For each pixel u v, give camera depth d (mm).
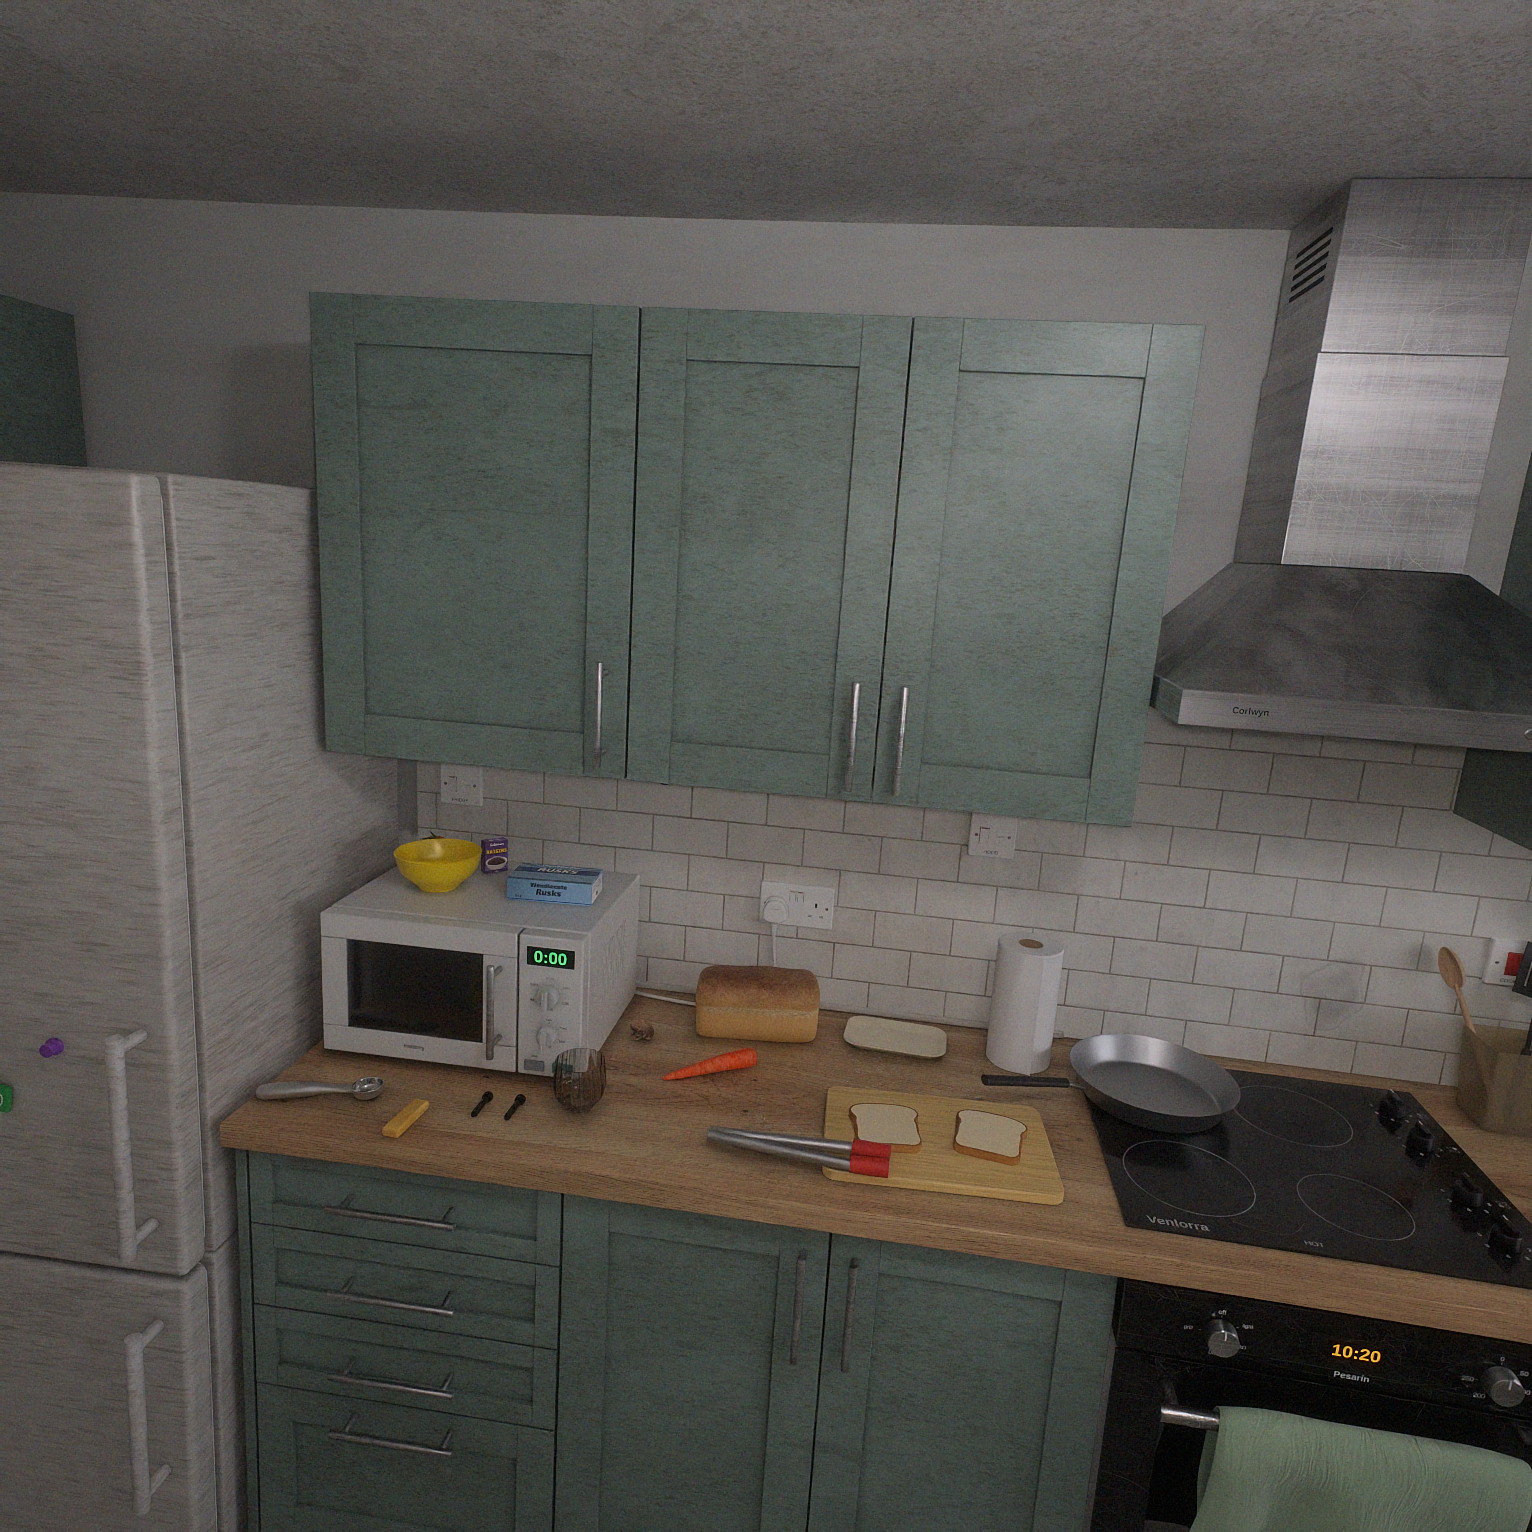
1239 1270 1361
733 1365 1544
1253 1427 1340
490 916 1705
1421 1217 1493
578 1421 1594
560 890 1776
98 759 1379
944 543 1520
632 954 1957
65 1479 1644
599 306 1512
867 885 1973
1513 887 1811
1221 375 1717
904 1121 1600
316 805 1755
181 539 1382
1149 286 1705
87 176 1806
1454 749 1778
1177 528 1774
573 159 1539
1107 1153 1592
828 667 1581
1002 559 1513
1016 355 1447
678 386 1519
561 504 1587
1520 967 1812
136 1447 1532
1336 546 1521
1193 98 1219
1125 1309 1403
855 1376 1509
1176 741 1839
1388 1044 1897
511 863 1978
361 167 1644
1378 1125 1731
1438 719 1330
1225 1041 1938
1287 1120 1725
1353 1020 1896
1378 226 1438
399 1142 1516
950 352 1458
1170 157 1395
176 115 1489
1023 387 1462
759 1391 1547
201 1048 1527
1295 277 1611
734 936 2033
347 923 1682
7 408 1828
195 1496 1622
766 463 1532
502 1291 1575
